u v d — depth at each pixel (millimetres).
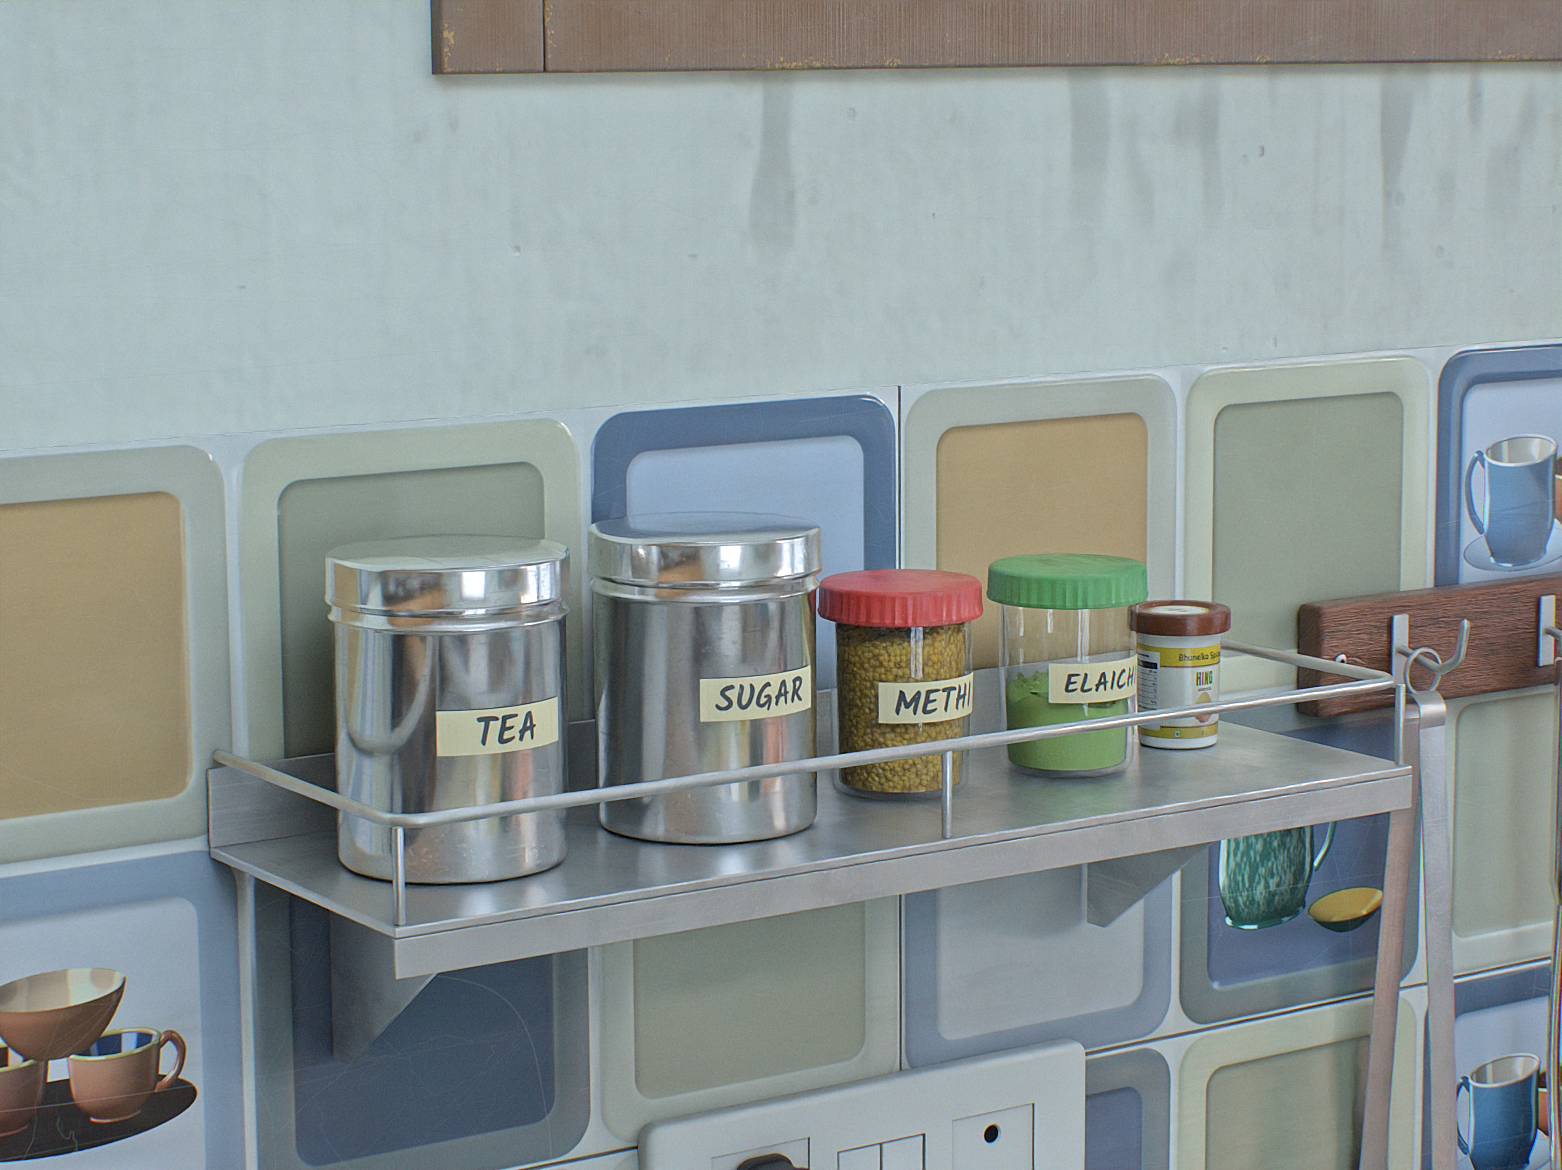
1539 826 1722
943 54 1465
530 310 1381
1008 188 1503
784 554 1313
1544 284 1687
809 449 1456
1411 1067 1692
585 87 1383
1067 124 1516
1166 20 1528
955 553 1505
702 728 1312
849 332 1466
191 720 1316
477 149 1360
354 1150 1377
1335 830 1647
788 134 1438
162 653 1307
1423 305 1645
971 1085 1532
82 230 1274
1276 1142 1651
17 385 1268
